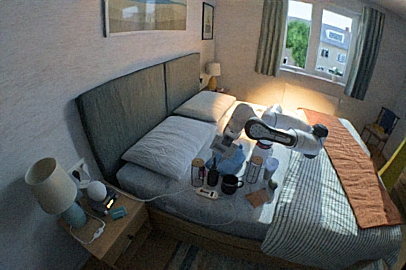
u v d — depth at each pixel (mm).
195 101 1741
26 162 523
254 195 906
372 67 1621
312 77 2295
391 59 1487
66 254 725
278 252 641
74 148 810
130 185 1008
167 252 1075
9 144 433
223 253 1014
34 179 532
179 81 1694
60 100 670
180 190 956
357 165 971
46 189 474
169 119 1428
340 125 1523
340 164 1000
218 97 1829
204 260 1027
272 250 627
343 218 638
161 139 1157
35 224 546
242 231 826
